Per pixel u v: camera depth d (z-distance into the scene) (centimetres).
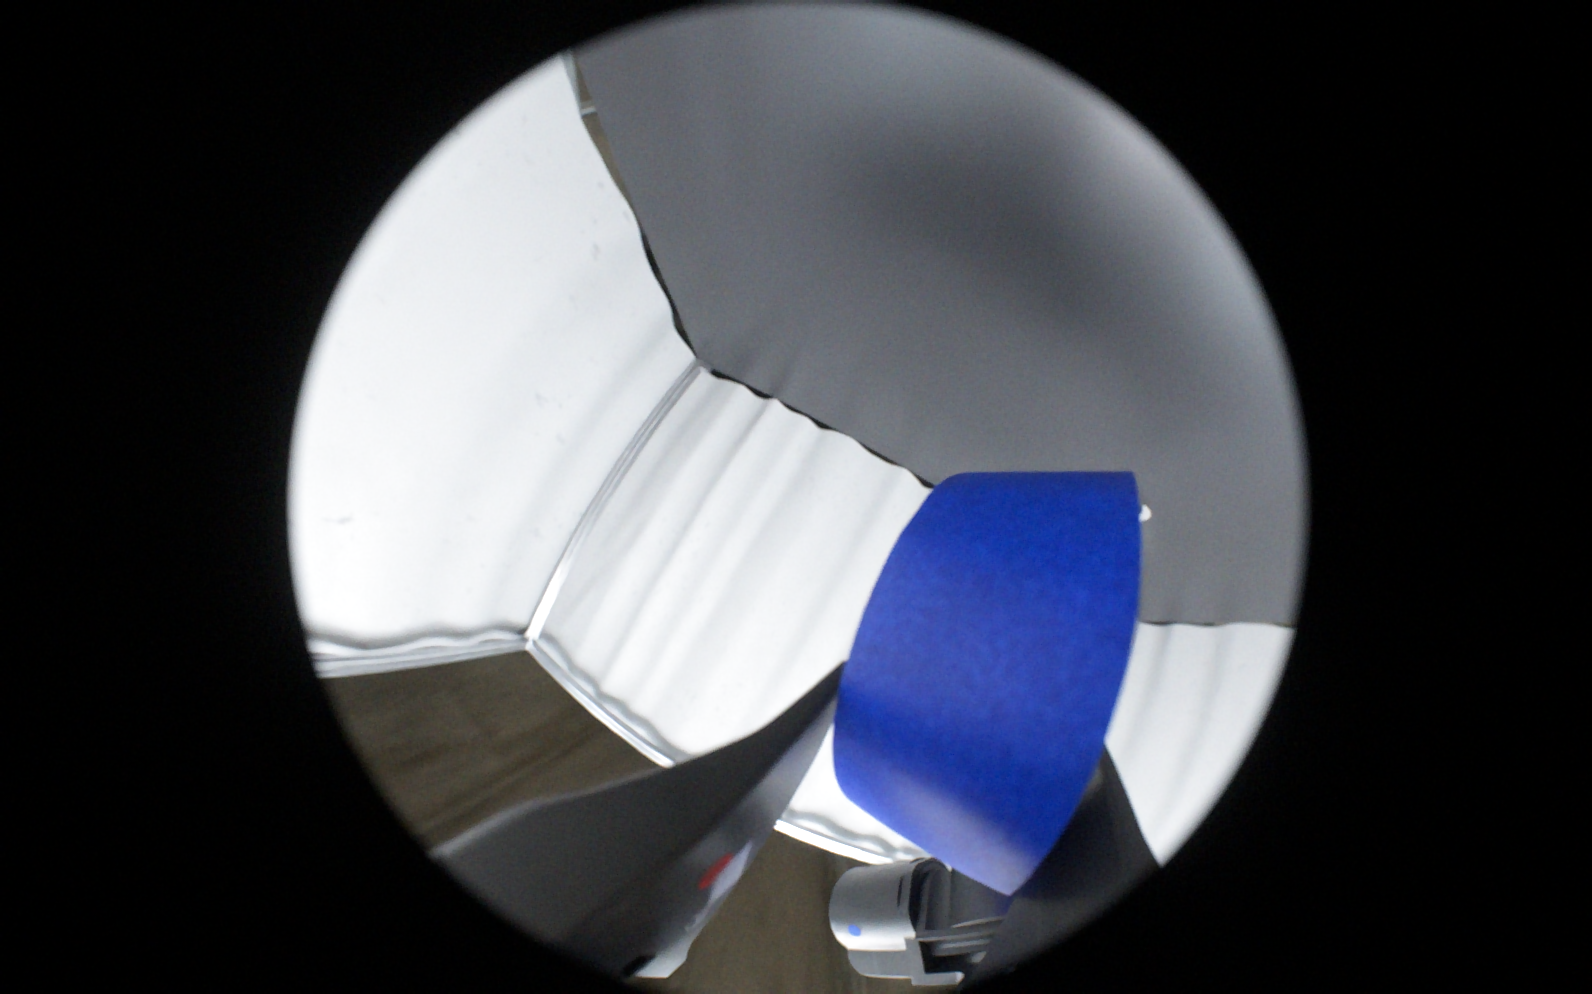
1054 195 11.8
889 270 26.1
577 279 31.5
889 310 30.8
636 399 59.1
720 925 89.1
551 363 36.8
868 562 59.2
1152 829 19.3
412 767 67.0
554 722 197.1
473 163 11.3
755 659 56.0
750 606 57.0
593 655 56.0
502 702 168.7
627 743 235.0
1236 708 18.0
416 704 100.1
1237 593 22.3
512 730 154.2
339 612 14.4
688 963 57.2
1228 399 12.1
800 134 16.2
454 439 26.7
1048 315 20.4
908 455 56.8
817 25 6.9
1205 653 30.9
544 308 29.8
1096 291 15.6
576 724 211.6
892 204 19.5
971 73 7.2
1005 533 5.5
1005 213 15.3
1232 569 21.3
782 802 5.3
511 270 23.3
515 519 42.7
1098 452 28.5
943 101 9.9
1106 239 11.9
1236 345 9.0
